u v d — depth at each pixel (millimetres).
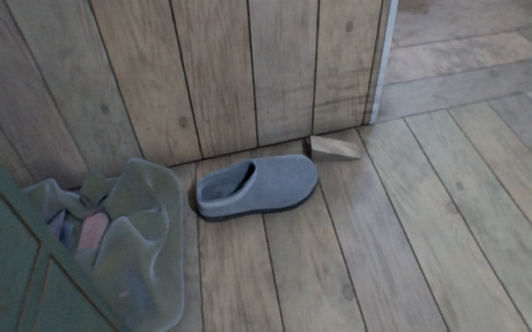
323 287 559
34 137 630
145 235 557
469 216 620
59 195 642
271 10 579
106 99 617
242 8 566
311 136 739
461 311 510
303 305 543
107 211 608
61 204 630
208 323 533
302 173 653
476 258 565
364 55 675
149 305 494
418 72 926
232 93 671
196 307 551
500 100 831
